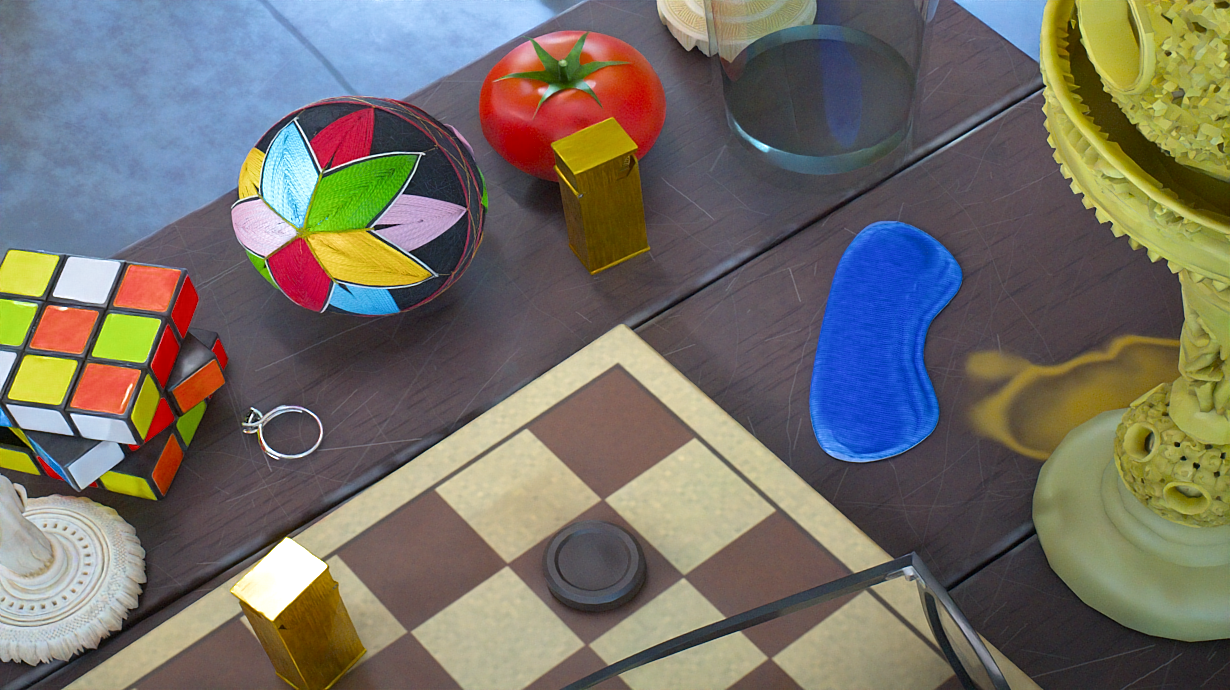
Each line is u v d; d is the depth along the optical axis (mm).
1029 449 651
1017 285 690
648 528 636
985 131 732
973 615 618
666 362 673
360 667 618
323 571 571
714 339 690
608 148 668
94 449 650
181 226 746
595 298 706
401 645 621
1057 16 457
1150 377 662
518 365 692
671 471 648
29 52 1790
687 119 751
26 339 655
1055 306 683
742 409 672
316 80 1732
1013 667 595
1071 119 438
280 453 676
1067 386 664
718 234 717
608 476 649
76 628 636
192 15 1796
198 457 684
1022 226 705
